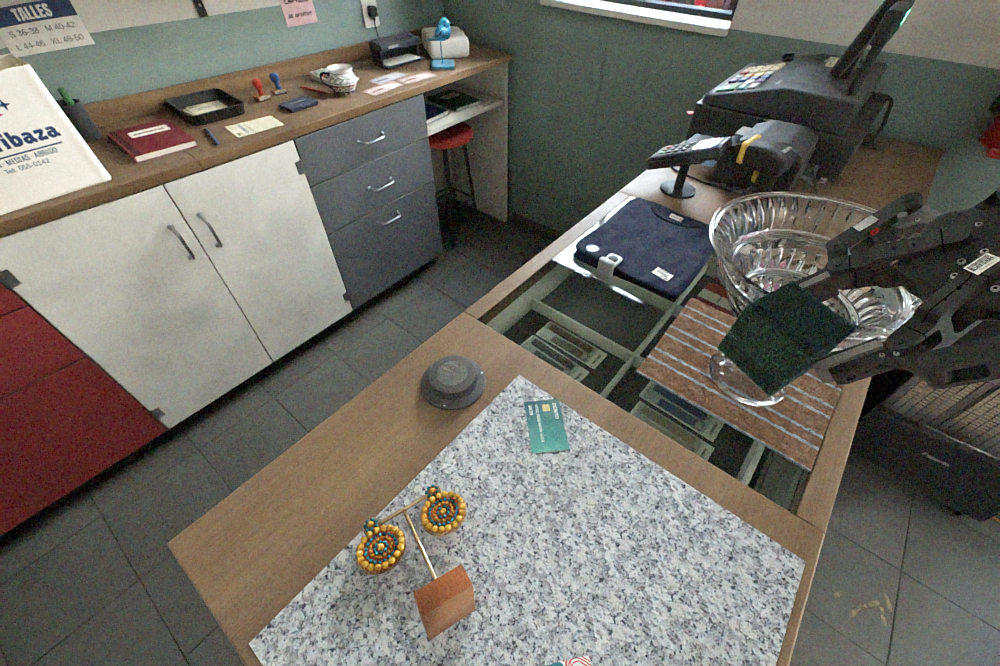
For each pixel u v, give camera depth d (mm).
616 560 512
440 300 2175
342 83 1554
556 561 510
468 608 460
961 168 1307
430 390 665
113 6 1291
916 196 296
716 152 972
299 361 1896
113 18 1302
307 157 1481
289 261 1612
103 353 1287
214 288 1444
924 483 1450
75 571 1335
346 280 1869
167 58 1430
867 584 1336
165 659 1191
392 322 2066
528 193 2453
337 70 1594
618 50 1716
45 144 1031
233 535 528
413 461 596
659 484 576
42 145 1028
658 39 1607
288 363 1888
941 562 1384
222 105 1500
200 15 1439
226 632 463
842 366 277
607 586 493
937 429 1360
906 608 1296
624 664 445
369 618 469
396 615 471
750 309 291
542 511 550
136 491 1501
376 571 476
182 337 1438
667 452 610
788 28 1368
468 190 2707
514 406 657
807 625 1260
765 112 1158
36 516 1421
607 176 2068
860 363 271
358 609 475
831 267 310
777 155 907
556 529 535
